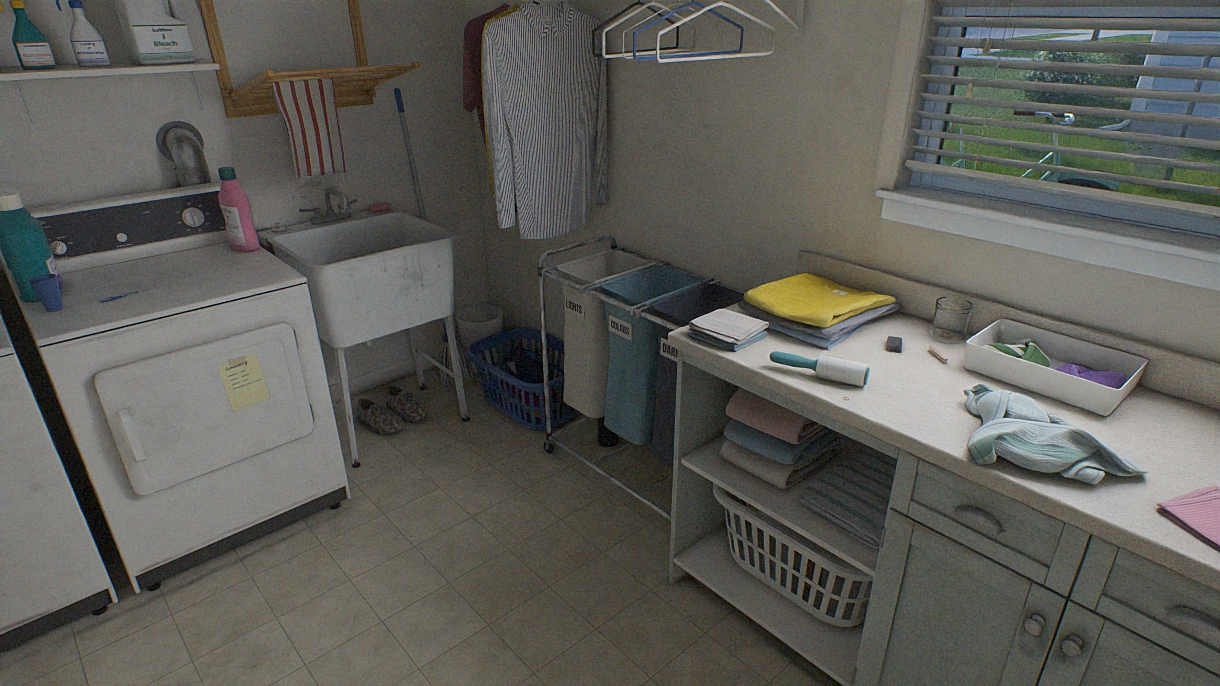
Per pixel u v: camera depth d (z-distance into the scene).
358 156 3.036
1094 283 1.636
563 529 2.519
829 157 2.035
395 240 3.109
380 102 3.025
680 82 2.357
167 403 2.064
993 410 1.403
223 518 2.317
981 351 1.632
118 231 2.355
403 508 2.628
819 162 2.063
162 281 2.208
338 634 2.112
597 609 2.191
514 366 3.086
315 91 2.575
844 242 2.080
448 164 3.331
